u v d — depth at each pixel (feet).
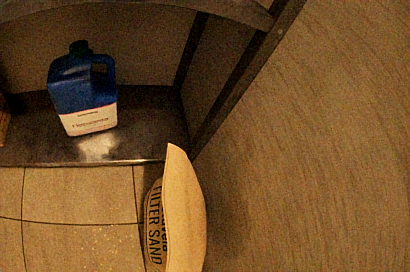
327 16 0.420
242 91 1.046
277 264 0.758
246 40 0.999
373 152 0.348
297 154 0.719
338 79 0.469
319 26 0.481
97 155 1.635
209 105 1.595
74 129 1.521
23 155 1.372
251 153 1.063
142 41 1.671
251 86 1.022
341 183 0.483
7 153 1.303
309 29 0.539
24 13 0.342
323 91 0.552
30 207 1.467
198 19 1.429
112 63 1.284
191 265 0.872
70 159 1.532
